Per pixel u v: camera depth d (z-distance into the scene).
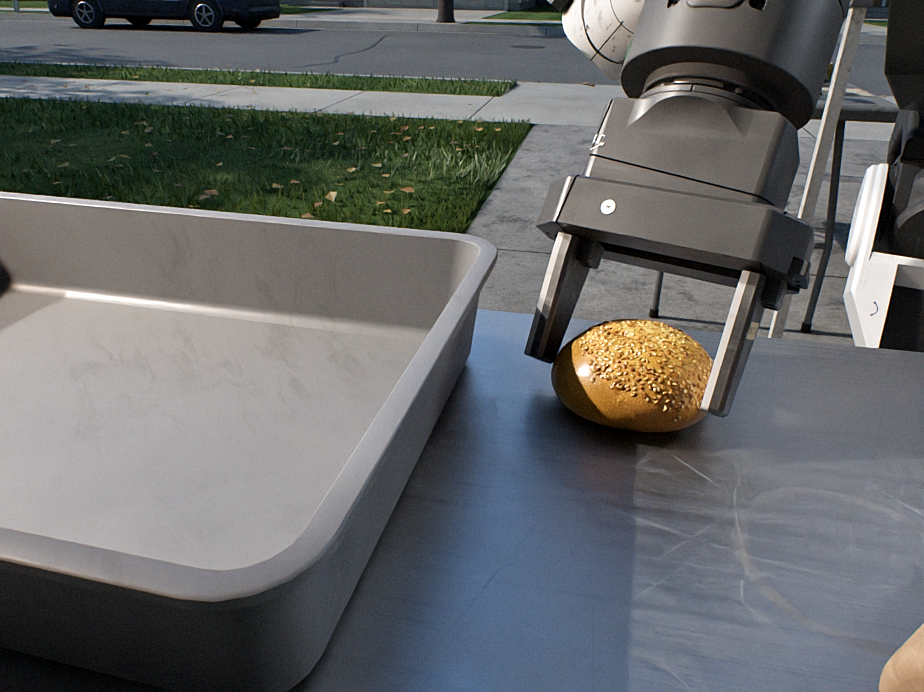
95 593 0.169
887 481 0.282
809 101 0.296
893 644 0.212
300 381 0.340
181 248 0.399
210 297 0.407
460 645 0.210
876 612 0.223
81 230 0.411
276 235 0.382
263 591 0.152
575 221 0.312
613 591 0.229
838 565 0.241
